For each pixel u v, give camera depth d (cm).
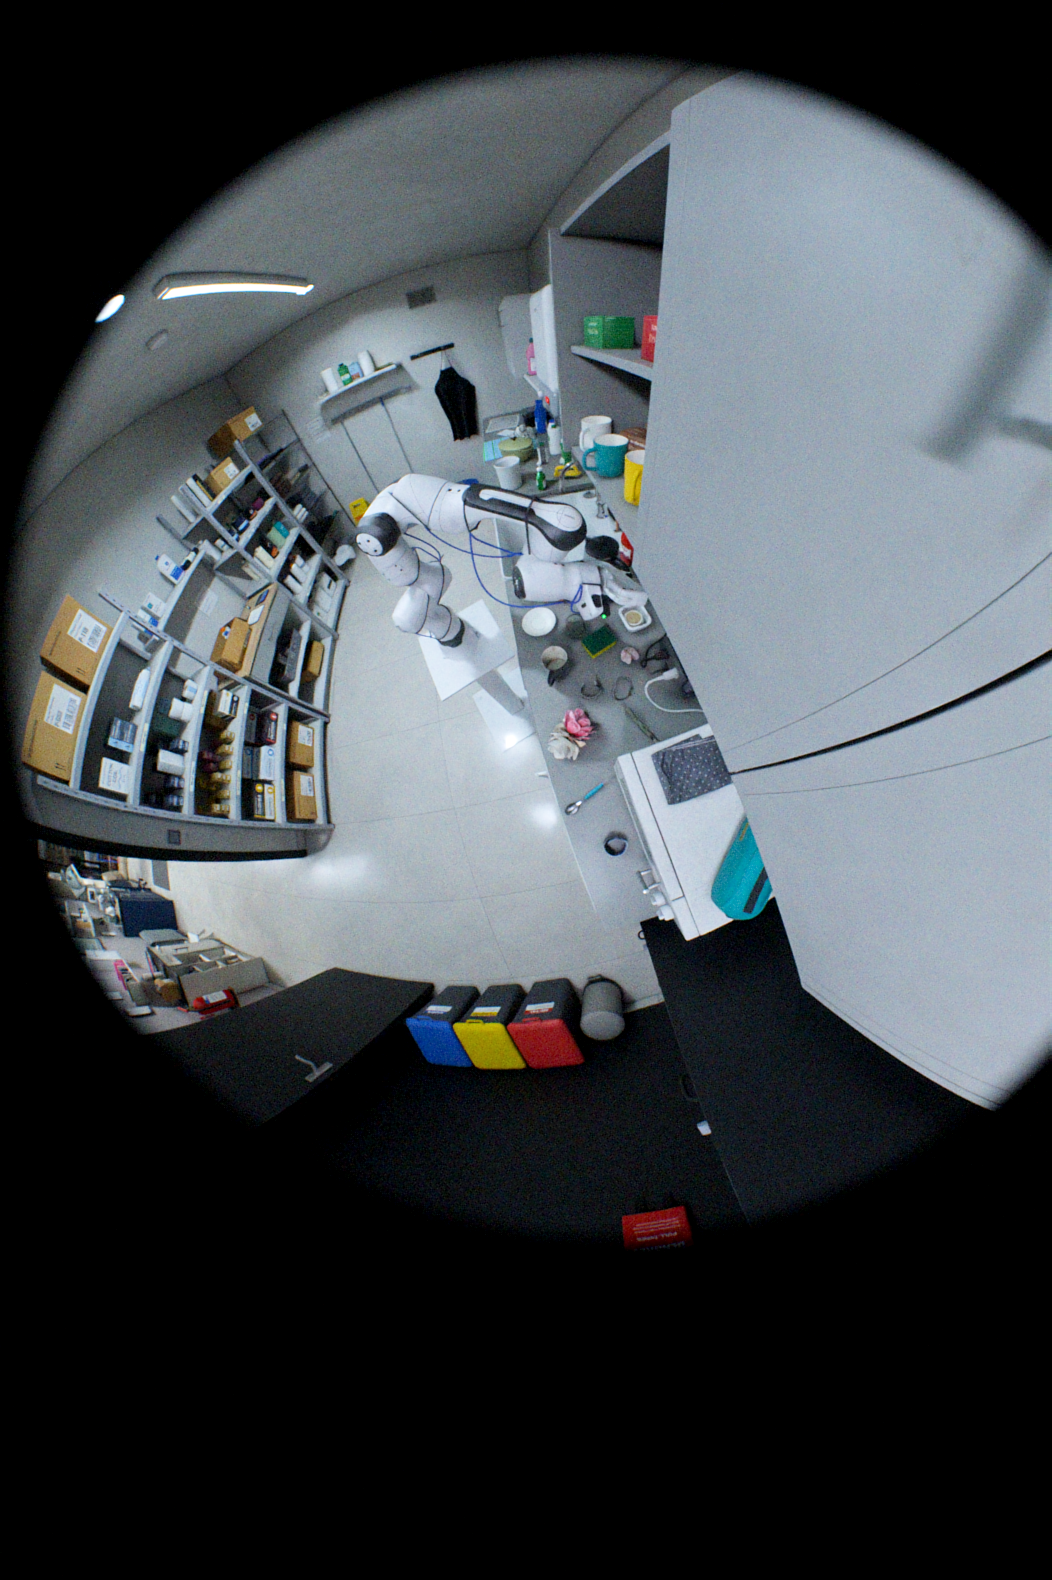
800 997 18.6
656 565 39.7
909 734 10.1
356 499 231.4
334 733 166.2
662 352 18.2
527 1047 51.9
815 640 16.6
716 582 26.9
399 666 194.8
